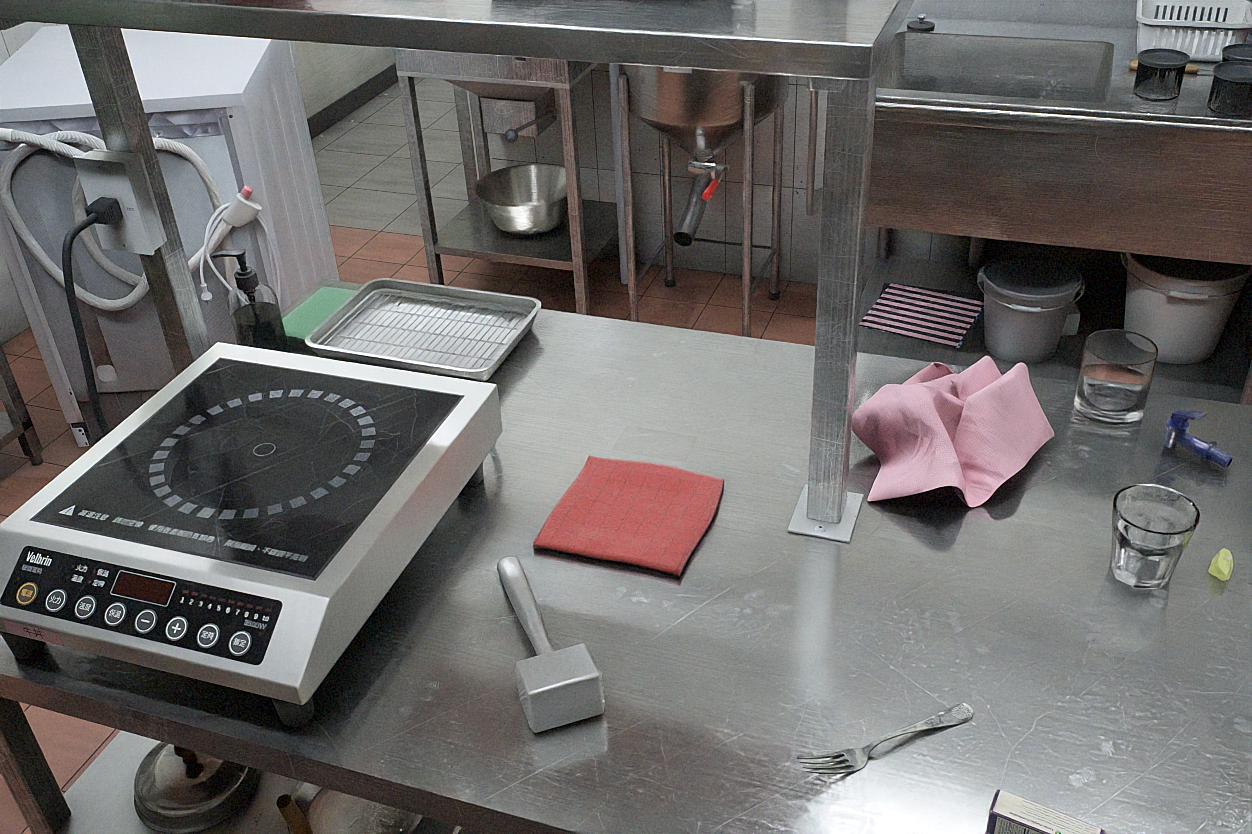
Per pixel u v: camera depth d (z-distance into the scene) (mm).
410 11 1080
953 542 1353
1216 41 2607
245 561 1187
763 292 3527
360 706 1189
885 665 1202
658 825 1057
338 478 1294
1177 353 2825
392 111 4968
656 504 1424
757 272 3599
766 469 1482
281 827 1482
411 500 1270
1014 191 2589
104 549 1214
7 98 2572
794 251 3518
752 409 1593
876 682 1184
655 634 1253
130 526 1242
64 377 2884
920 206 2679
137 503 1274
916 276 3271
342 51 4851
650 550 1349
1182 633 1221
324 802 1507
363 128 4817
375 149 4620
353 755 1138
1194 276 2932
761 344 1732
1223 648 1202
